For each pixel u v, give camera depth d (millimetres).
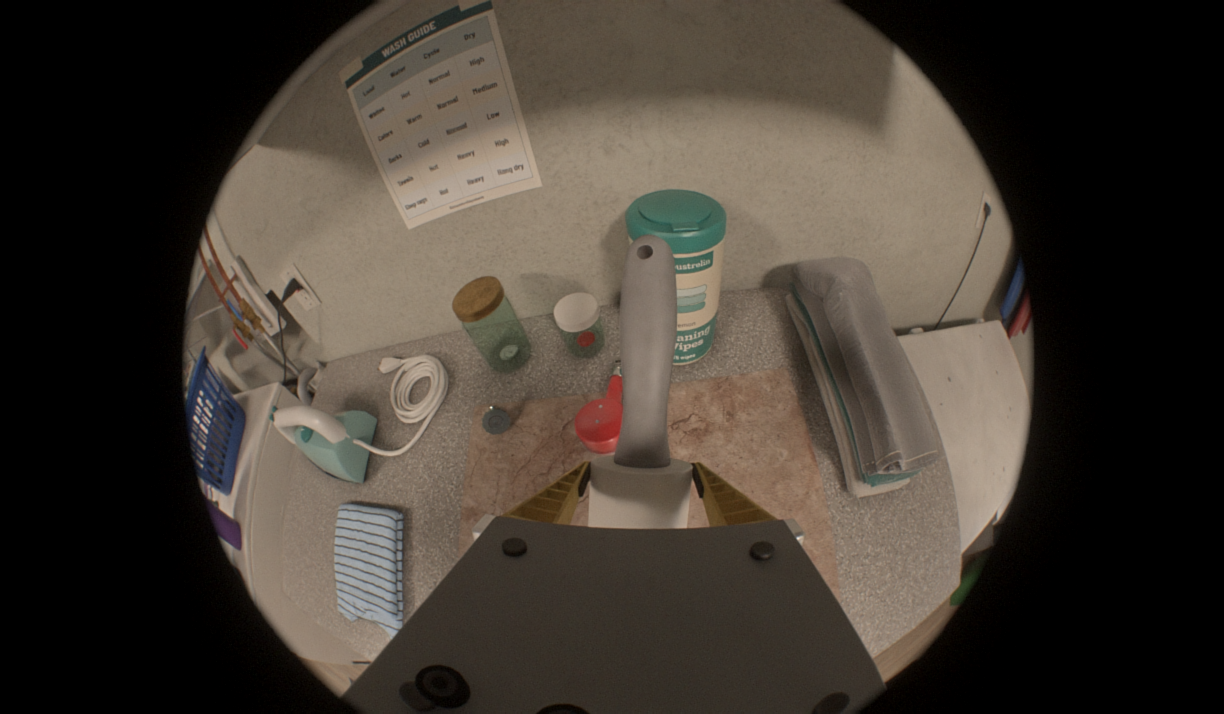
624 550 67
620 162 343
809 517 283
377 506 362
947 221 322
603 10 180
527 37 202
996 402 289
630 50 225
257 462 362
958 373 369
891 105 197
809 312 375
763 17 161
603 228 420
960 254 373
